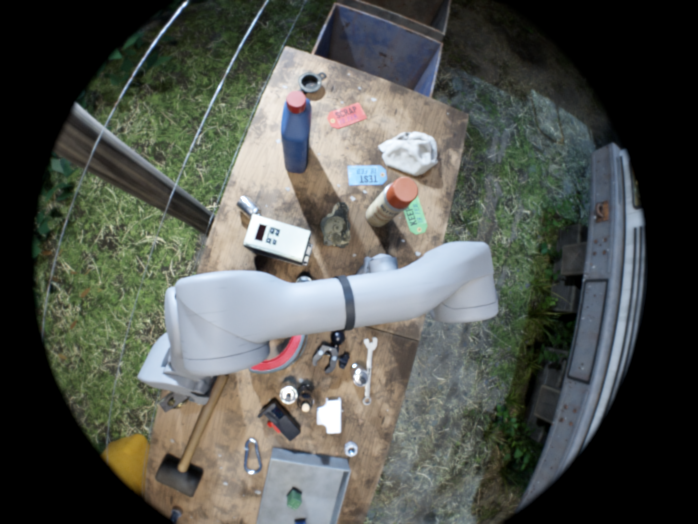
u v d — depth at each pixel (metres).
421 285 0.193
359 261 0.721
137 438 1.272
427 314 1.624
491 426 1.623
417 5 1.398
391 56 1.282
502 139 1.827
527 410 1.650
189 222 0.845
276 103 0.727
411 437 1.543
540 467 1.162
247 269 0.677
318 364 0.681
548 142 1.898
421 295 0.191
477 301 0.237
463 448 1.583
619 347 1.042
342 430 0.675
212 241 0.671
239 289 0.181
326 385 0.679
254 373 0.657
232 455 0.629
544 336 1.737
